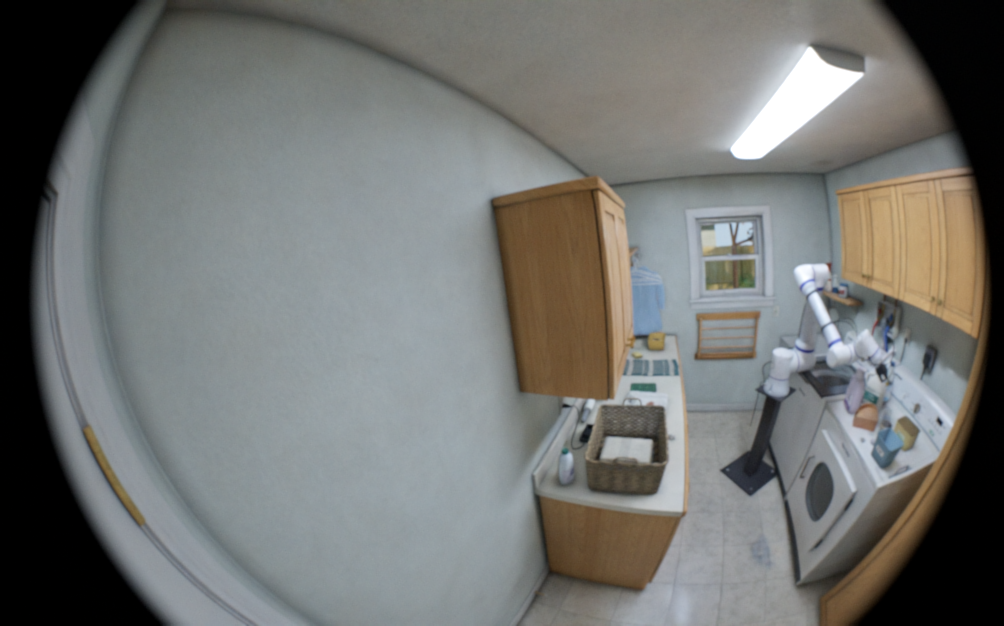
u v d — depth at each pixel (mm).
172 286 183
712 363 2353
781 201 1712
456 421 667
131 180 102
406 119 541
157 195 147
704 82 623
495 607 716
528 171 1106
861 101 286
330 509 341
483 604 655
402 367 536
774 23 234
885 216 556
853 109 366
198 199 207
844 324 1328
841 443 621
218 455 207
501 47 518
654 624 644
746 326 2121
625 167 1840
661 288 2324
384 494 449
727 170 1817
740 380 2218
